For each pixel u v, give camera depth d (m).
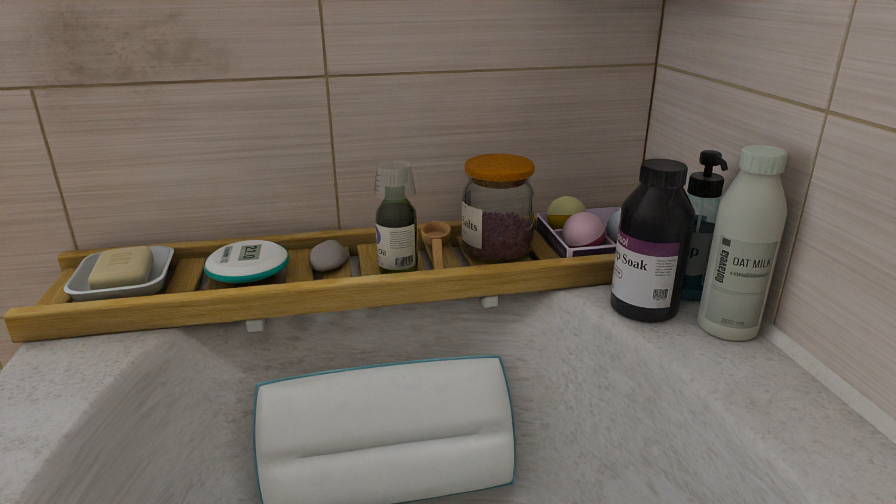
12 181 0.628
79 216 0.655
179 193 0.664
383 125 0.675
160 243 0.683
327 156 0.677
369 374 0.591
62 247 0.665
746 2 0.546
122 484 0.481
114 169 0.641
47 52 0.586
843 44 0.449
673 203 0.525
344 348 0.627
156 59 0.606
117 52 0.597
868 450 0.416
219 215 0.682
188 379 0.564
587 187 0.752
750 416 0.449
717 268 0.523
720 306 0.530
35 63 0.588
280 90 0.640
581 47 0.680
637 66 0.701
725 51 0.580
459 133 0.694
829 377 0.482
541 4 0.653
